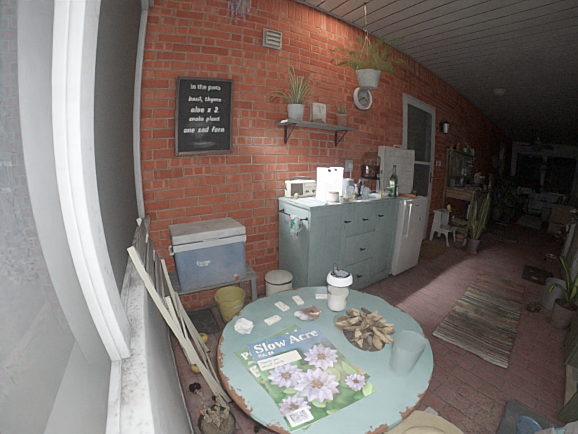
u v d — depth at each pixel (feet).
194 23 4.136
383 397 1.329
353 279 6.699
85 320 0.883
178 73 4.350
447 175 11.529
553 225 12.257
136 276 2.157
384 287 7.217
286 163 6.398
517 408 2.491
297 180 6.436
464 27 5.137
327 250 5.897
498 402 2.717
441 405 2.966
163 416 1.363
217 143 5.232
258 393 1.401
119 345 1.095
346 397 1.334
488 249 9.999
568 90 6.718
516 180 22.015
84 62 0.760
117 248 2.006
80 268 0.901
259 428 2.715
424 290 6.858
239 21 4.645
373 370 1.591
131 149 3.759
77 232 0.871
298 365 1.648
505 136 19.882
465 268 8.148
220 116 5.097
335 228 5.869
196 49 4.375
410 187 8.267
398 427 1.649
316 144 6.745
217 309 6.027
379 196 6.712
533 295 5.652
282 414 1.212
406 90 8.450
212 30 4.413
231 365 1.645
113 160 2.130
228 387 1.429
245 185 5.922
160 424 1.185
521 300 5.479
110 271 1.200
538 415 2.242
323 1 5.209
